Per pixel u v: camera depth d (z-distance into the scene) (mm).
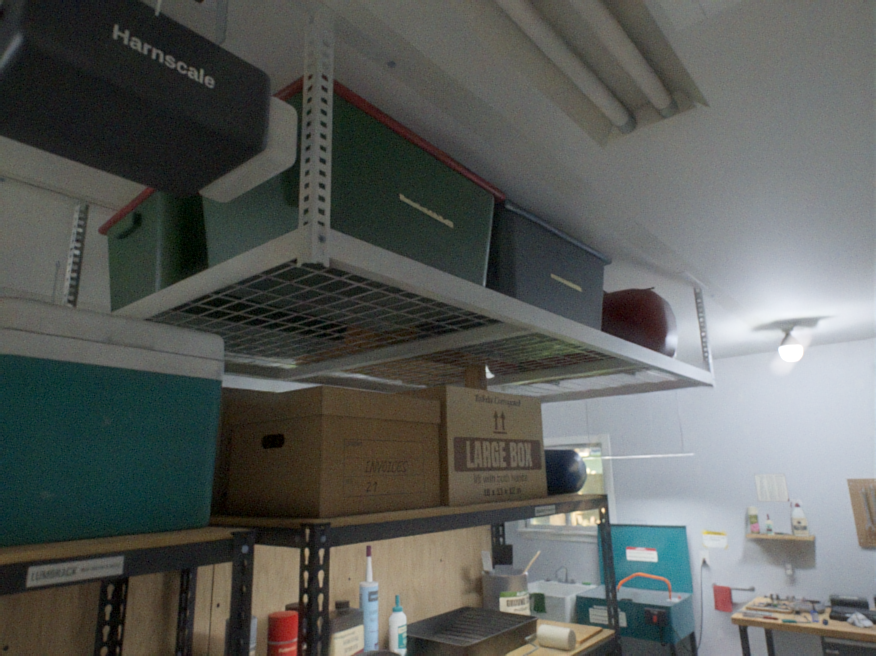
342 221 1179
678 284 2900
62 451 837
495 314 1445
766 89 1413
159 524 932
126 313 1466
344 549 1670
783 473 4509
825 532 4278
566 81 830
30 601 1092
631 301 2503
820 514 4315
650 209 2050
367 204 1239
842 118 1541
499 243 1732
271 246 1093
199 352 1032
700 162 1743
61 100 814
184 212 1560
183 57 860
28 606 1089
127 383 924
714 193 1944
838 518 4244
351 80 1339
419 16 1158
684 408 5059
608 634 1813
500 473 1612
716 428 4868
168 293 1335
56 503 822
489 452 1593
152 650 1238
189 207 1571
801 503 4323
